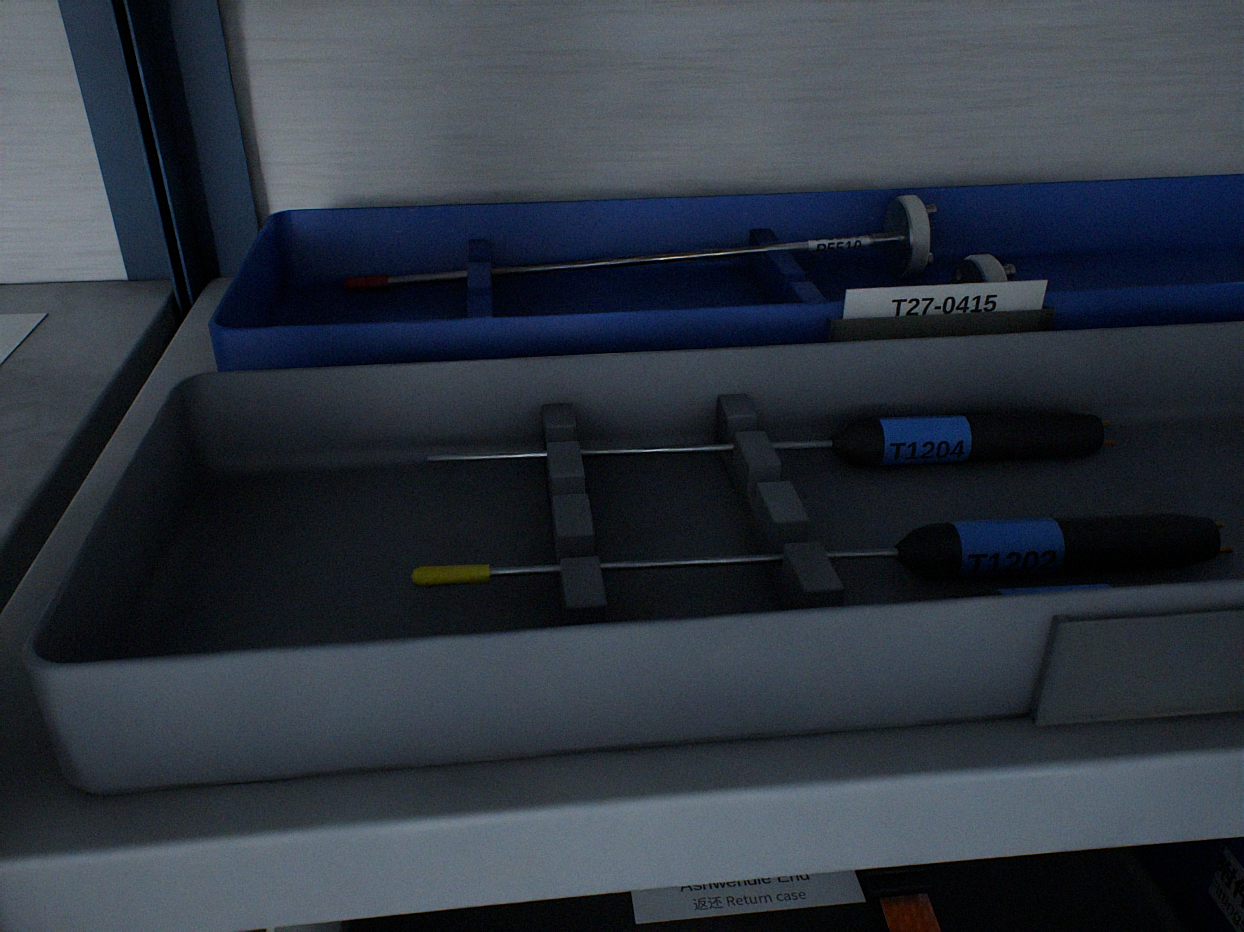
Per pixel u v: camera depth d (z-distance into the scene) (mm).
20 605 354
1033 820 299
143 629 334
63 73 580
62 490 438
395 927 549
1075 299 474
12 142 594
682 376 424
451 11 586
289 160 614
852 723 296
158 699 265
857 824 292
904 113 641
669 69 613
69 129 594
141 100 555
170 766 276
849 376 432
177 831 272
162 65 569
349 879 281
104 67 566
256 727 273
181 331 553
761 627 275
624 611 343
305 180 621
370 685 270
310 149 613
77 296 596
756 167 646
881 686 290
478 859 283
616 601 347
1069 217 635
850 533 381
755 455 386
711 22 603
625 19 597
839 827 292
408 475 418
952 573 348
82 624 295
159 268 621
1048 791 294
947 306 466
